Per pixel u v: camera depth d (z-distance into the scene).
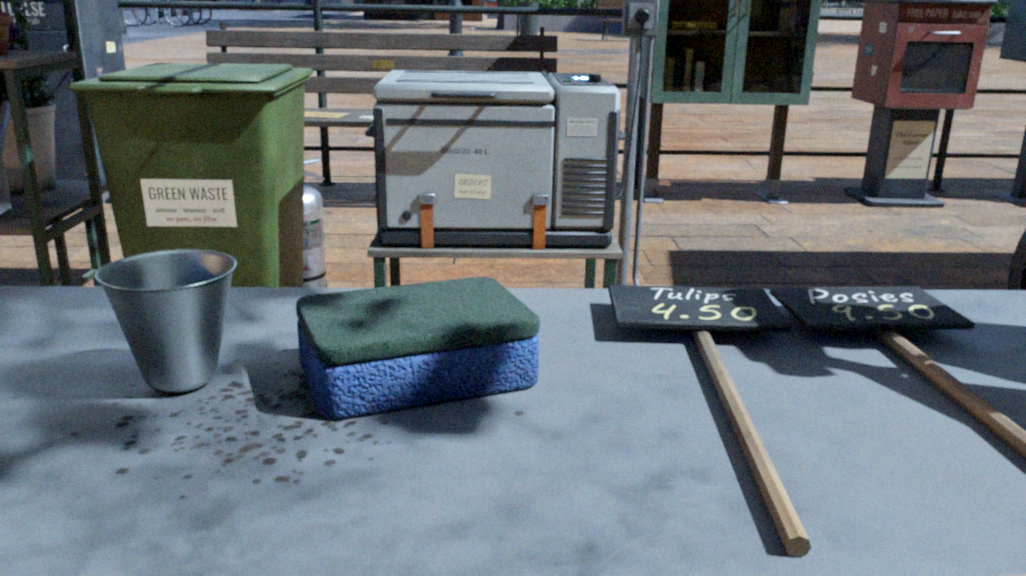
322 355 0.329
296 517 0.276
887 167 4.497
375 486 0.295
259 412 0.344
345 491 0.291
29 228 2.201
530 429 0.335
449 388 0.352
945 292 0.500
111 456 0.310
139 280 0.366
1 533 0.266
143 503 0.282
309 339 0.345
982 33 4.169
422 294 0.386
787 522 0.266
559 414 0.347
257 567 0.252
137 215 2.121
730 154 4.791
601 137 2.090
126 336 0.344
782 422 0.344
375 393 0.339
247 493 0.289
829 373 0.390
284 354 0.399
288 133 2.255
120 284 0.357
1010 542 0.271
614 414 0.348
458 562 0.256
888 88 4.239
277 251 2.208
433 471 0.304
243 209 2.126
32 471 0.300
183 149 2.063
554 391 0.367
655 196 4.573
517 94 2.044
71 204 2.447
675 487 0.297
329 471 0.303
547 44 4.422
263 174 2.097
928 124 4.431
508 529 0.272
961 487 0.301
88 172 2.506
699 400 0.361
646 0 2.489
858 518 0.282
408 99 2.043
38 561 0.253
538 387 0.370
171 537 0.265
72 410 0.343
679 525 0.276
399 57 4.398
